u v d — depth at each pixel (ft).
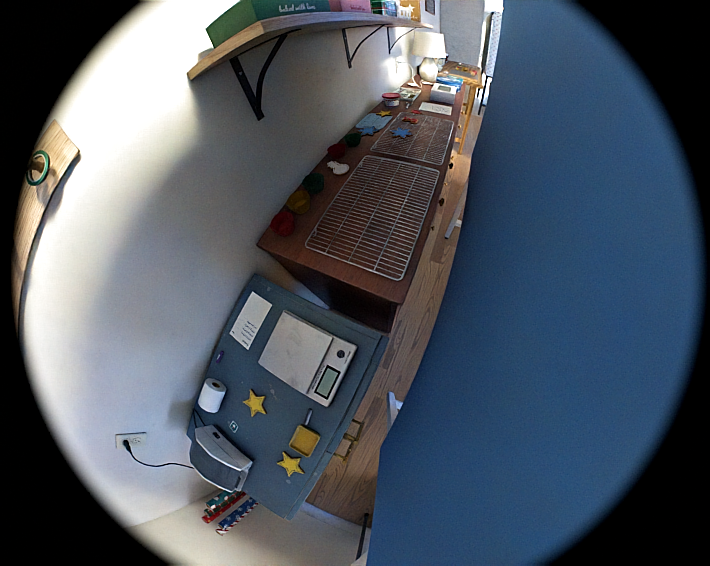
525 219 0.536
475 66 4.839
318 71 1.426
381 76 2.507
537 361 0.286
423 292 4.197
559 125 0.294
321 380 1.298
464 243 1.594
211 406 1.194
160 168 0.719
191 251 1.174
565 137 0.276
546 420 0.179
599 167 0.167
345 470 2.830
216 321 1.596
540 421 0.191
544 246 0.389
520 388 0.300
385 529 0.325
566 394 0.168
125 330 0.710
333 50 1.373
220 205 1.289
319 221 1.659
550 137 0.359
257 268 1.962
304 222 1.763
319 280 2.028
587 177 0.212
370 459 2.902
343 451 3.032
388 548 0.212
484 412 0.384
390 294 1.389
